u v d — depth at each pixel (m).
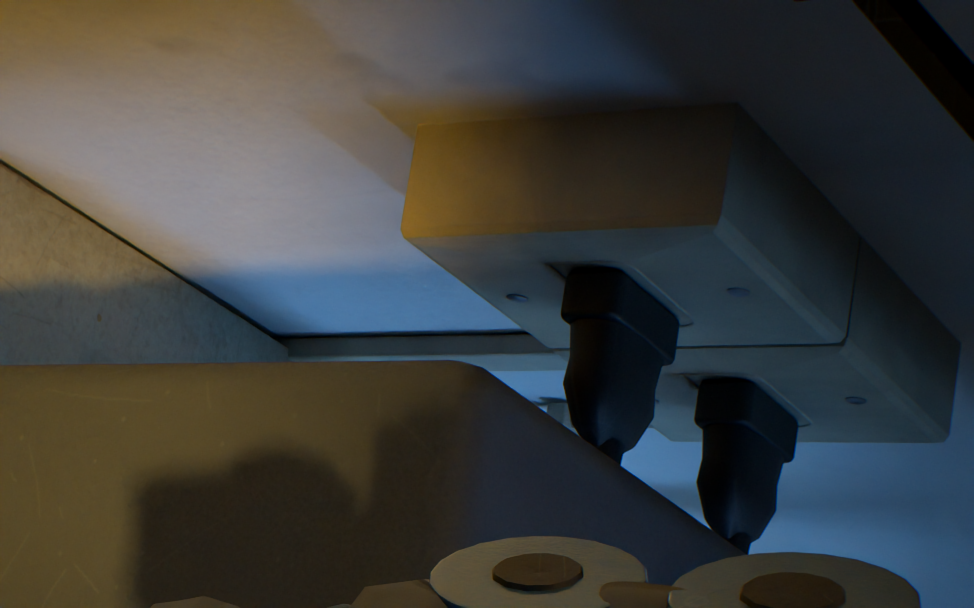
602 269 0.642
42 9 0.621
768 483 0.721
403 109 0.644
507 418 0.437
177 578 0.450
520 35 0.590
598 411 0.640
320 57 0.621
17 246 0.726
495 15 0.582
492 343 0.805
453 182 0.642
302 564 0.437
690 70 0.593
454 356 0.812
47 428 0.473
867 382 0.694
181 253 0.782
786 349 0.680
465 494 0.428
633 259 0.631
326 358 0.837
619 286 0.638
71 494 0.466
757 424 0.711
